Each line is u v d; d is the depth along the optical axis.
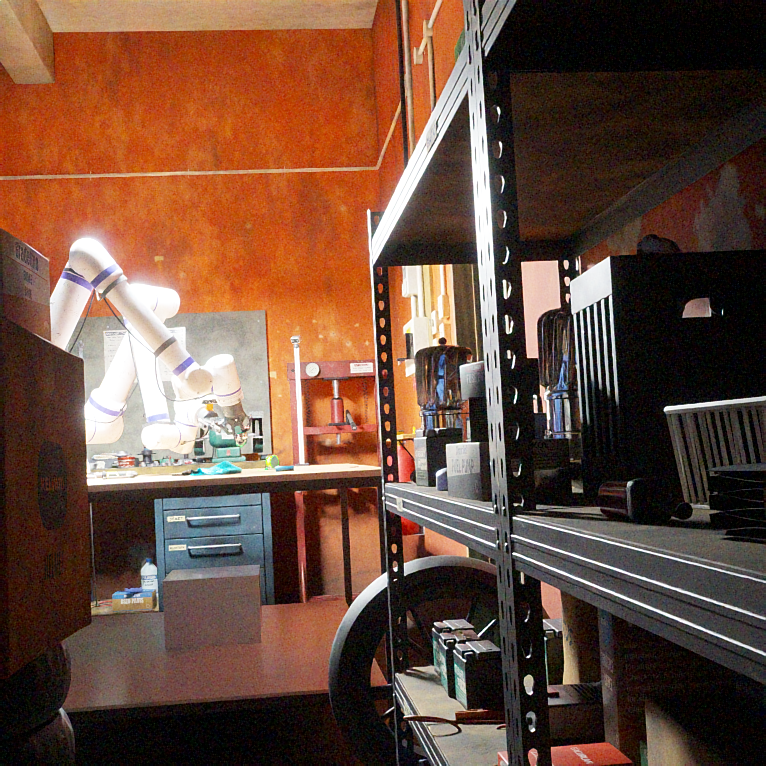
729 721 0.980
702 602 0.612
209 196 6.197
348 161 6.290
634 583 0.729
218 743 3.500
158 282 6.136
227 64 6.256
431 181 1.829
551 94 1.403
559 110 1.472
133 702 3.135
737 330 1.237
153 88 6.204
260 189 6.228
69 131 6.141
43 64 5.853
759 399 0.890
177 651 3.934
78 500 1.129
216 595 4.025
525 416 1.148
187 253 6.163
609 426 1.271
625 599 0.747
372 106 6.325
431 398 2.149
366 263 6.262
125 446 6.018
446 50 3.944
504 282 3.124
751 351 1.237
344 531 5.052
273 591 5.458
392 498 2.168
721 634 0.592
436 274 4.407
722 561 0.603
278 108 6.269
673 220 1.859
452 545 4.324
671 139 1.647
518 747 1.108
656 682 1.467
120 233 6.133
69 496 1.083
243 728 3.677
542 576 0.984
